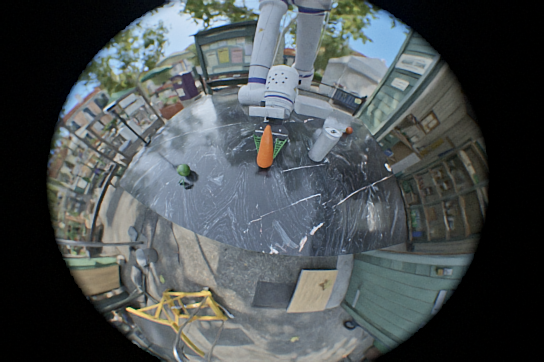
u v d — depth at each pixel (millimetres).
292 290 677
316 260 844
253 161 364
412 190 1070
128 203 878
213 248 854
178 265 684
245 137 422
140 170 319
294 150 401
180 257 738
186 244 825
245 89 292
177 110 1705
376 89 593
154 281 468
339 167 382
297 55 263
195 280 638
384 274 350
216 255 822
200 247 838
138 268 471
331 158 400
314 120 545
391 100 464
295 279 744
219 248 862
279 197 311
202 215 269
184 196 289
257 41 129
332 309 483
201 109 581
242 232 258
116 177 1042
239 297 609
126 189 262
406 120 644
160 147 392
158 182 301
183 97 1385
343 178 358
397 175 1406
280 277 757
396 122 520
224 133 433
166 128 479
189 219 258
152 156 362
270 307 560
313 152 349
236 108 566
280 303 593
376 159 448
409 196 1022
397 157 1102
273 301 606
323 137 272
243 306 549
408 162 952
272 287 698
